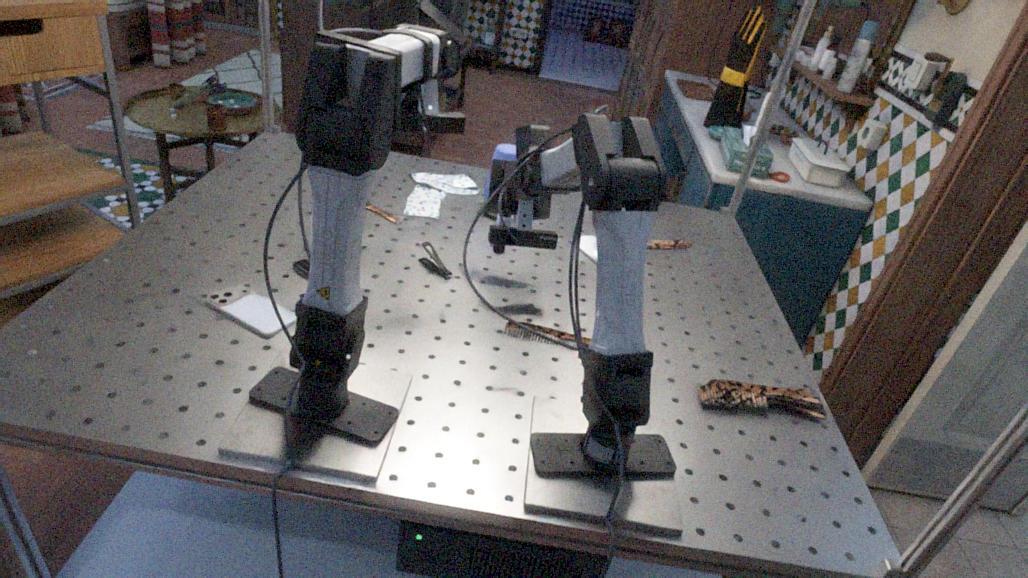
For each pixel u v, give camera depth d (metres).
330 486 0.776
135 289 1.033
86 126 3.306
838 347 1.863
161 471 0.808
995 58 1.403
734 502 0.850
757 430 0.983
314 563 1.216
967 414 1.768
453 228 1.391
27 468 1.543
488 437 0.881
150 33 4.339
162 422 0.811
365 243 1.276
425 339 1.044
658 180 0.767
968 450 1.830
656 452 0.877
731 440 0.954
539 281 1.258
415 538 1.169
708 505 0.839
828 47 2.094
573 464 0.834
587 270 1.327
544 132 1.047
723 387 1.018
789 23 2.763
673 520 0.794
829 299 1.968
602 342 0.794
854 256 1.866
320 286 0.760
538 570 1.188
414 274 1.207
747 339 1.200
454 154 3.780
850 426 1.895
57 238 1.955
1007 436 0.658
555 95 5.281
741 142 1.855
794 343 1.214
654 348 1.126
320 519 1.300
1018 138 1.401
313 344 0.793
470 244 1.342
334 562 1.225
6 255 1.840
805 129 2.389
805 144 1.950
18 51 1.529
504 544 1.155
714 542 0.790
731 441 0.952
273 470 0.776
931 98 1.622
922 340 1.695
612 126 0.819
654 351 1.118
